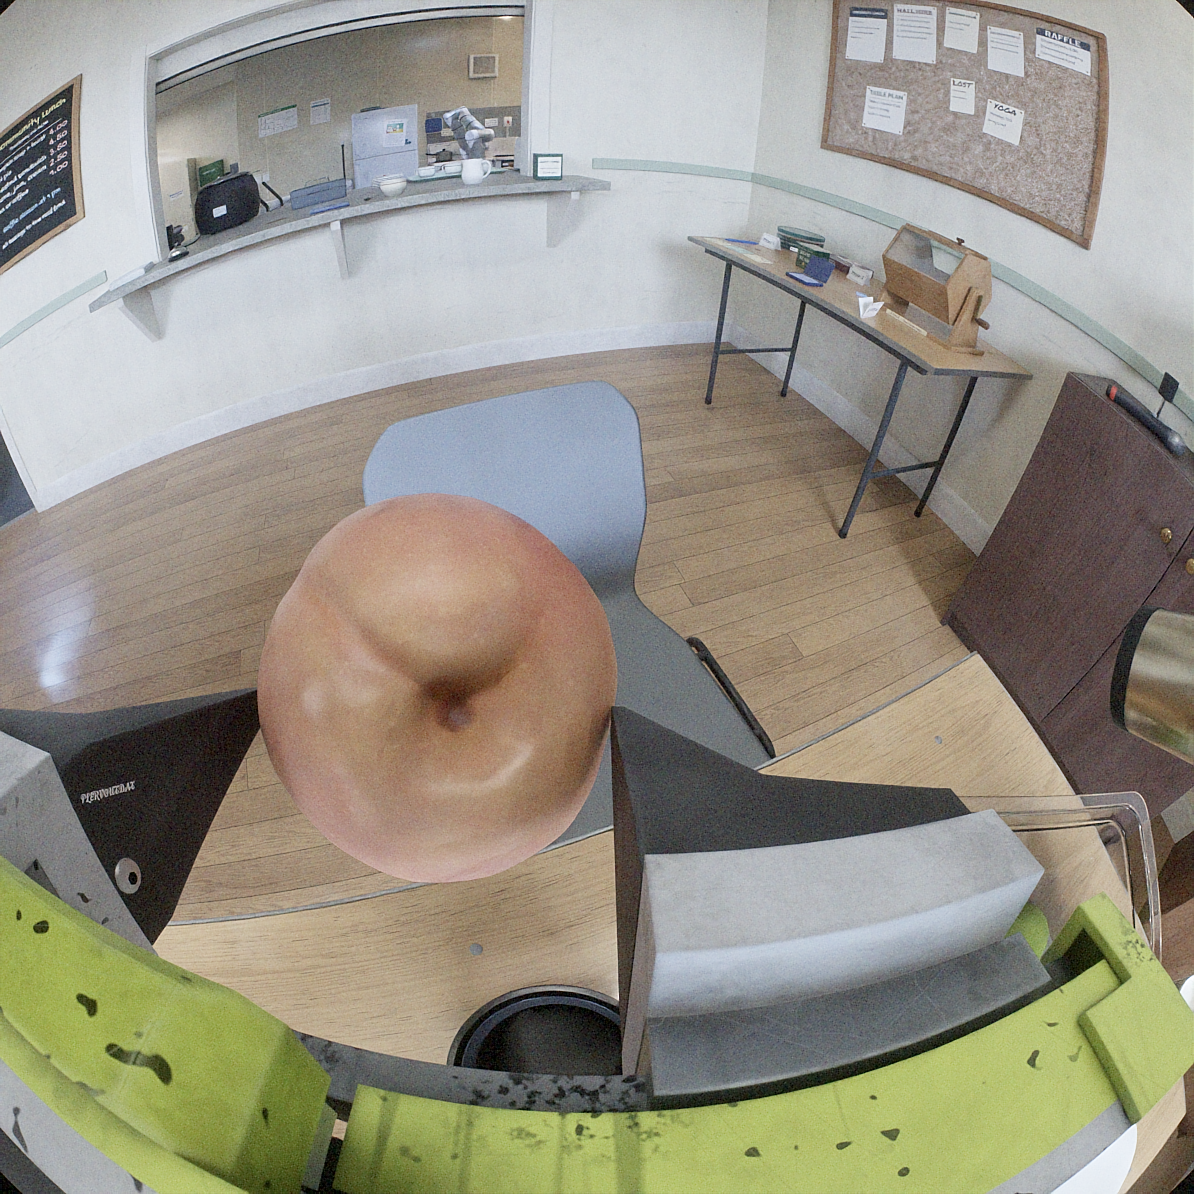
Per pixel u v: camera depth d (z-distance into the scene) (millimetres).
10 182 572
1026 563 1087
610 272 2287
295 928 281
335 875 932
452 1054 160
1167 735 144
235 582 1453
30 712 55
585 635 101
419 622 82
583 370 2401
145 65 652
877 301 1351
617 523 801
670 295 2477
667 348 2635
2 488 1912
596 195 1978
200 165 4344
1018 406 1341
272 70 2754
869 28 994
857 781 376
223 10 656
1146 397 857
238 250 1526
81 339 1376
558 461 715
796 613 1458
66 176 799
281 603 95
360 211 1423
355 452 1917
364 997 257
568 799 94
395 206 1462
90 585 1410
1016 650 1163
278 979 253
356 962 273
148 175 1078
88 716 62
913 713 416
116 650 1240
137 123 855
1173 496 628
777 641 1391
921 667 1340
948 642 1402
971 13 580
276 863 927
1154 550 706
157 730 68
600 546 811
